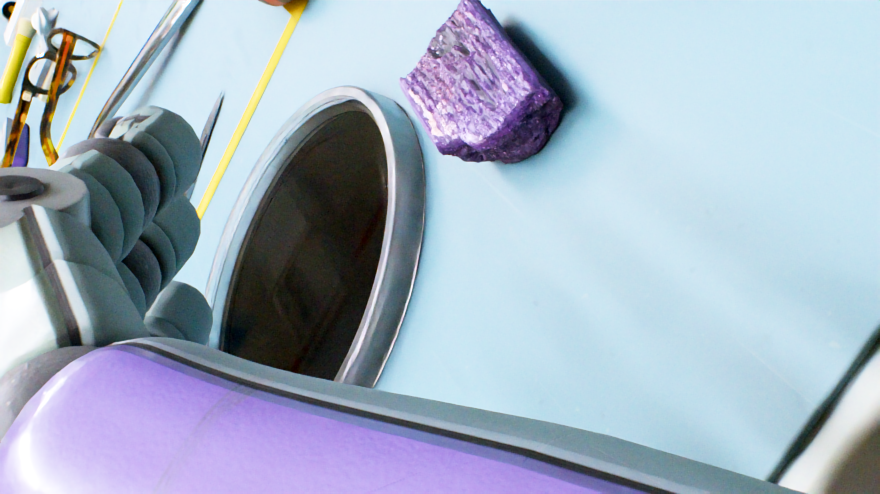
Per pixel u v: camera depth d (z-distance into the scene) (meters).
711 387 0.193
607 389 0.216
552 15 0.278
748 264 0.194
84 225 0.086
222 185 0.467
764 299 0.189
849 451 0.169
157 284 0.130
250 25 0.506
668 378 0.203
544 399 0.232
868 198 0.176
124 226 0.099
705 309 0.200
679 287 0.208
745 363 0.188
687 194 0.214
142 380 0.055
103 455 0.051
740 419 0.185
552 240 0.248
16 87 1.205
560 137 0.258
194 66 0.570
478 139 0.258
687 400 0.197
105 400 0.053
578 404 0.222
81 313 0.067
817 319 0.178
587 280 0.232
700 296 0.202
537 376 0.237
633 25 0.247
